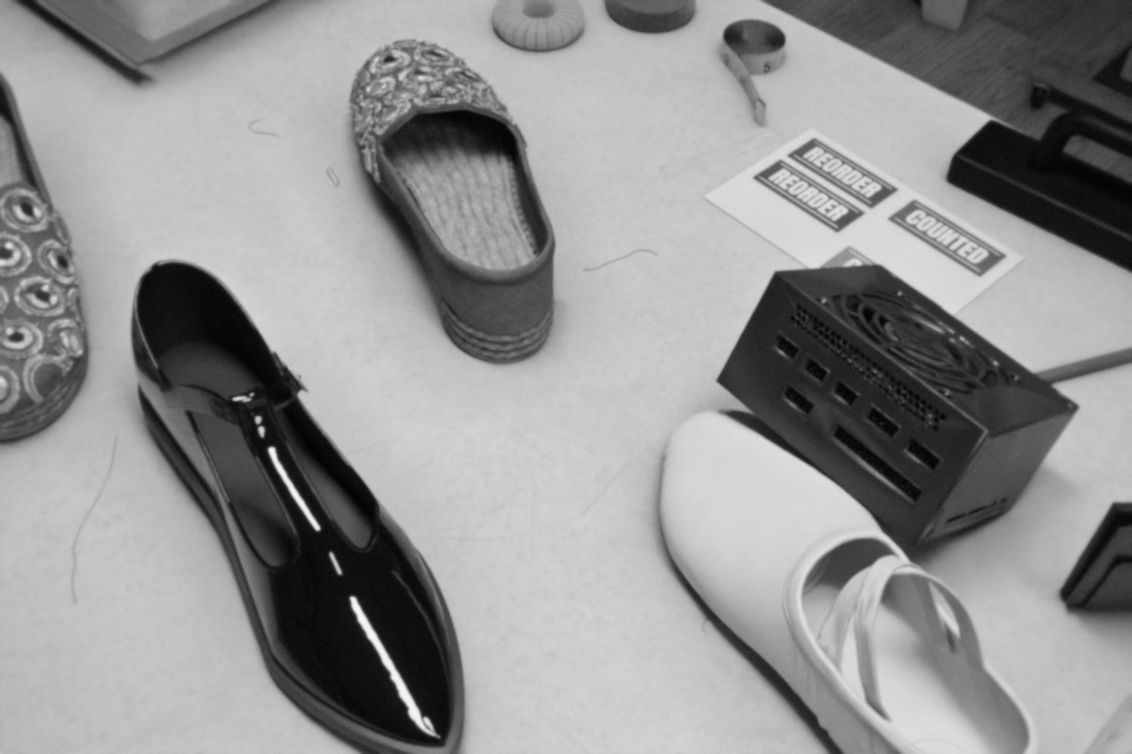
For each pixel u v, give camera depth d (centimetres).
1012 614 64.0
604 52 92.6
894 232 81.3
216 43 92.1
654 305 76.8
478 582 64.3
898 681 60.3
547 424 70.8
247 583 61.6
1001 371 65.3
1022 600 64.5
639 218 81.6
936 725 59.6
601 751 58.8
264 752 58.3
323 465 66.3
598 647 62.2
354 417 70.8
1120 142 77.3
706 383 73.0
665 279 78.2
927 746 58.8
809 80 91.2
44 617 62.4
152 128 85.9
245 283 77.0
